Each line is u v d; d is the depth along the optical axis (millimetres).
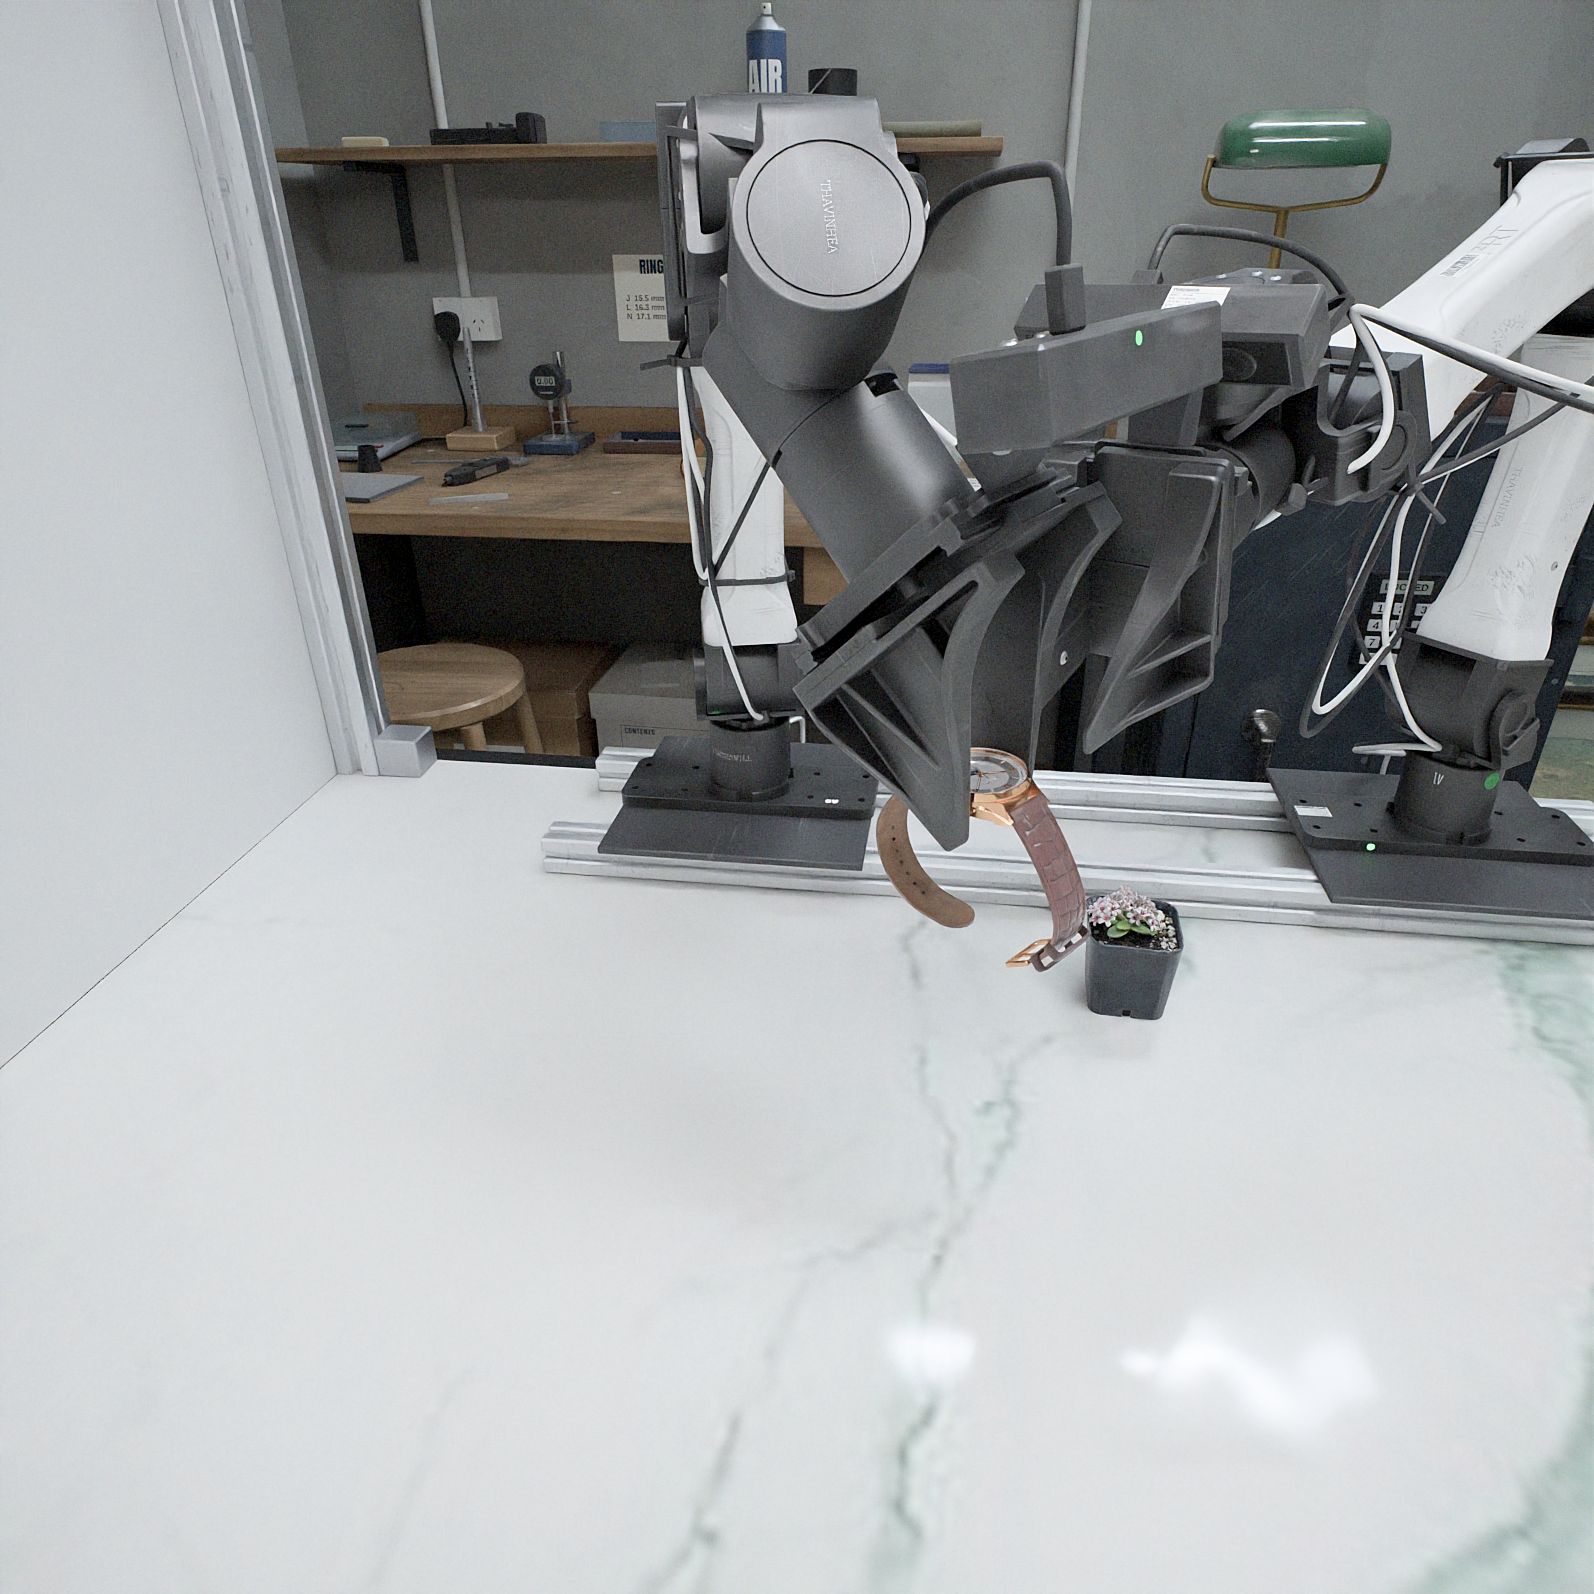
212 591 812
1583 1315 500
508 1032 678
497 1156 589
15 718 648
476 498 1711
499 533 1648
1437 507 718
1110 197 1892
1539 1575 405
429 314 2137
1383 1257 528
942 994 708
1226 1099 623
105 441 703
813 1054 658
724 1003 701
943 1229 544
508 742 2192
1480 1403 463
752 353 354
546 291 2088
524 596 2388
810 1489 434
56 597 672
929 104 1864
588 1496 432
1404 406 546
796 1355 485
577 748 2181
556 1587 404
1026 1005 697
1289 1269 522
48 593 666
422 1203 561
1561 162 601
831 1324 498
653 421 2153
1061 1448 448
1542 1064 646
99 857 718
